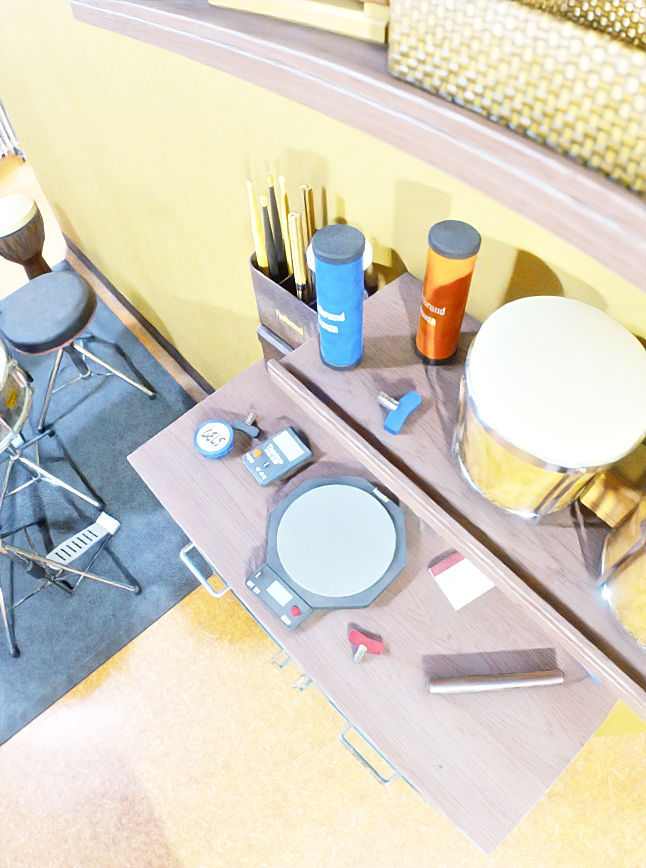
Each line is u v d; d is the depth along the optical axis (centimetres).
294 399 62.9
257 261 84.9
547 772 66.7
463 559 83.4
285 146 73.7
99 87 109.4
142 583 169.9
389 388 61.4
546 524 52.2
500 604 80.2
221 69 33.0
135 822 131.9
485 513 53.2
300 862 126.3
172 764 141.0
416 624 79.3
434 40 23.2
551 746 68.6
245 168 85.8
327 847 128.4
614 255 20.9
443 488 54.8
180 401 206.8
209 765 141.0
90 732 145.5
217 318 145.5
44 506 185.1
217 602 166.9
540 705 71.8
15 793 134.5
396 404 58.6
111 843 128.3
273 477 91.1
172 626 163.0
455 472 55.7
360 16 29.1
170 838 129.7
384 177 63.0
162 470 94.5
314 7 30.6
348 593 79.7
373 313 67.4
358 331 58.5
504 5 19.4
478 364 43.1
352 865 125.5
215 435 95.1
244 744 144.2
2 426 136.8
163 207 125.5
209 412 100.5
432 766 68.4
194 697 151.5
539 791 65.4
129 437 199.2
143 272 176.9
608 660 43.8
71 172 172.8
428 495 54.4
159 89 89.8
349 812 133.4
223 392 102.7
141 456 96.1
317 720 147.4
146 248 157.3
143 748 143.4
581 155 21.6
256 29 32.4
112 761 141.1
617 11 29.3
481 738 70.0
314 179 73.9
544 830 127.1
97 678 154.3
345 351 60.0
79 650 158.3
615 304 49.0
